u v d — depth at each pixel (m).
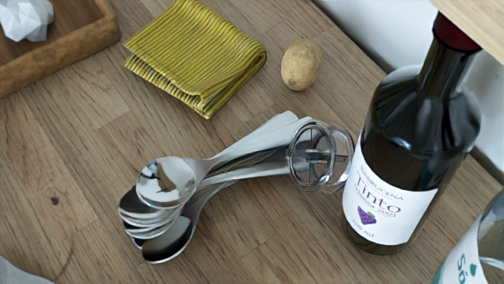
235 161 0.552
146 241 0.527
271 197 0.562
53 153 0.588
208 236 0.543
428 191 0.414
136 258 0.533
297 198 0.561
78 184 0.571
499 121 0.543
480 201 0.557
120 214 0.493
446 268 0.399
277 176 0.573
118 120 0.607
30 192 0.567
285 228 0.546
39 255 0.535
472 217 0.549
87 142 0.594
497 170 0.582
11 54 0.645
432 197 0.427
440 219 0.549
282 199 0.561
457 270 0.371
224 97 0.607
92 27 0.619
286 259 0.531
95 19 0.669
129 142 0.594
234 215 0.553
